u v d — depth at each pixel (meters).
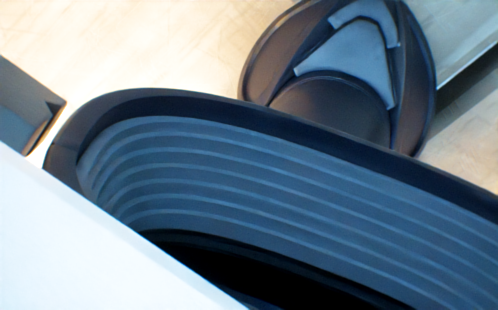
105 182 0.108
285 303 0.143
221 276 0.134
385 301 0.121
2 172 0.061
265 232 0.119
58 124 0.273
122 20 0.255
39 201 0.061
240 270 0.137
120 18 0.255
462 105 0.249
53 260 0.056
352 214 0.119
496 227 0.117
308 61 0.229
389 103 0.228
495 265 0.116
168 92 0.115
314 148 0.119
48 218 0.060
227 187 0.119
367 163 0.119
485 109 0.247
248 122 0.118
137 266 0.062
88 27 0.258
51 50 0.263
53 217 0.061
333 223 0.119
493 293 0.116
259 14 0.247
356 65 0.229
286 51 0.234
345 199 0.119
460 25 0.238
